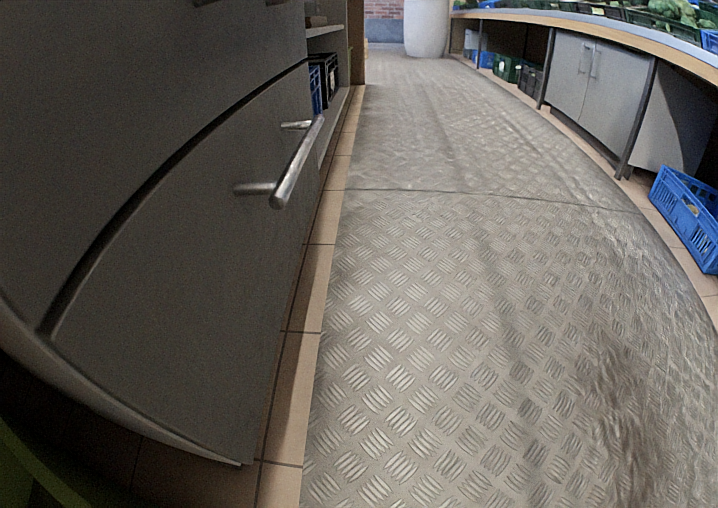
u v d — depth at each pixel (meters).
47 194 0.054
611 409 0.319
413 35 2.530
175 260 0.134
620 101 0.750
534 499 0.255
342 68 1.027
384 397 0.375
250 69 0.196
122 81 0.078
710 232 0.460
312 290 0.507
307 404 0.368
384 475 0.301
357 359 0.416
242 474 0.294
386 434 0.339
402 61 2.395
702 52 0.254
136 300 0.104
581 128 1.119
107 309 0.086
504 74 1.972
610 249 0.571
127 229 0.098
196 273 0.155
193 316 0.151
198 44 0.122
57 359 0.069
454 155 0.872
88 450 0.266
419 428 0.343
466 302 0.483
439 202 0.686
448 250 0.571
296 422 0.350
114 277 0.091
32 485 0.139
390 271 0.535
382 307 0.480
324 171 0.798
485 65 2.419
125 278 0.097
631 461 0.251
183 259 0.142
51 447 0.182
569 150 0.989
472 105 1.316
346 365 0.410
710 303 0.420
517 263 0.544
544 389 0.363
